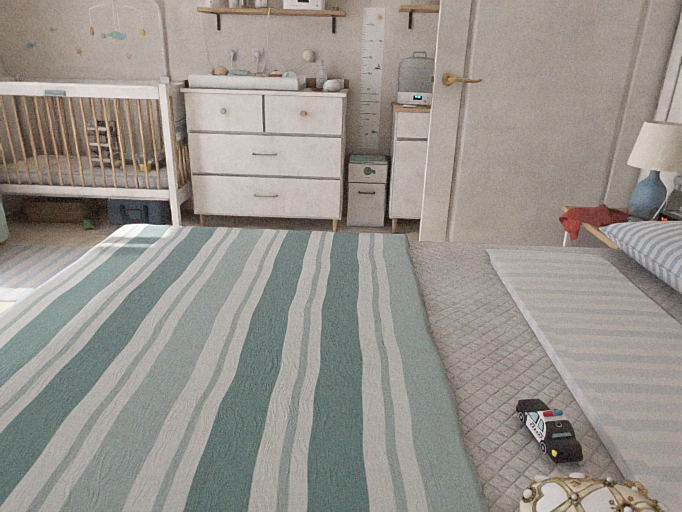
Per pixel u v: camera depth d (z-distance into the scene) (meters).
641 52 1.958
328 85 2.954
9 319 0.978
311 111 2.961
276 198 3.169
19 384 0.792
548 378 0.855
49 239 3.084
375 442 0.694
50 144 3.591
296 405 0.763
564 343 0.941
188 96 2.958
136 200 3.294
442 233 2.272
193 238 1.443
